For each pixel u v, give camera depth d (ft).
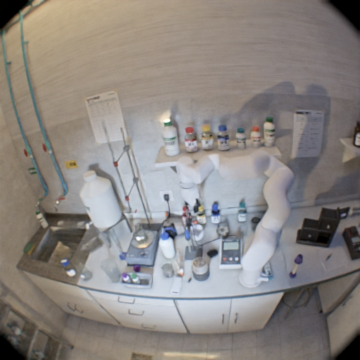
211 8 2.535
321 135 3.484
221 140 3.368
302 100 3.200
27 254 4.298
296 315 4.605
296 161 3.884
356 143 2.987
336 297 3.621
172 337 4.884
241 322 4.037
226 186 4.384
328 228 3.197
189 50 3.018
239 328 4.321
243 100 3.392
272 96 3.268
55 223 5.302
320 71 2.812
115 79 3.385
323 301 4.298
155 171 4.361
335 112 3.168
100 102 3.633
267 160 2.425
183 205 4.767
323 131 3.437
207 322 4.081
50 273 3.813
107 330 5.143
